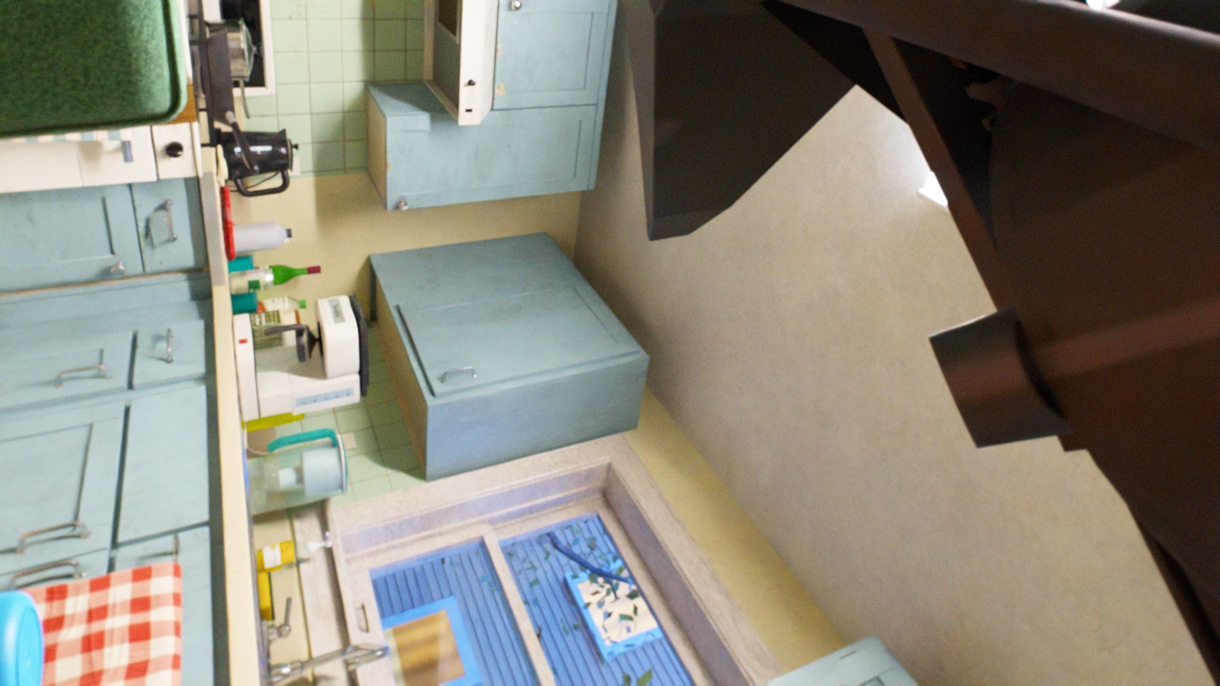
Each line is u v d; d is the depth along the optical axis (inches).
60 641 44.11
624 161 110.64
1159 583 49.32
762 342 84.95
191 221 76.56
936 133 2.96
